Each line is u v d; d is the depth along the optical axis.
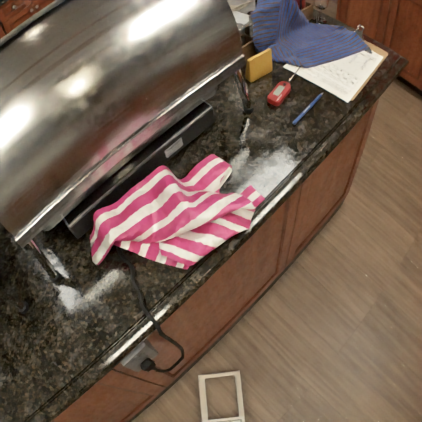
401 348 1.300
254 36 0.898
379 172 1.771
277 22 0.939
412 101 2.011
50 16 0.549
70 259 0.712
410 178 1.724
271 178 0.748
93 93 0.551
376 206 1.673
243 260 1.002
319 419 1.220
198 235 0.677
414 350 1.280
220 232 0.666
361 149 1.307
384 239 1.577
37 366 0.598
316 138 0.788
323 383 1.297
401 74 1.985
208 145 0.816
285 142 0.792
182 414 1.313
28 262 0.722
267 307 1.507
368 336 1.361
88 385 0.585
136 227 0.666
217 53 0.671
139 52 0.575
